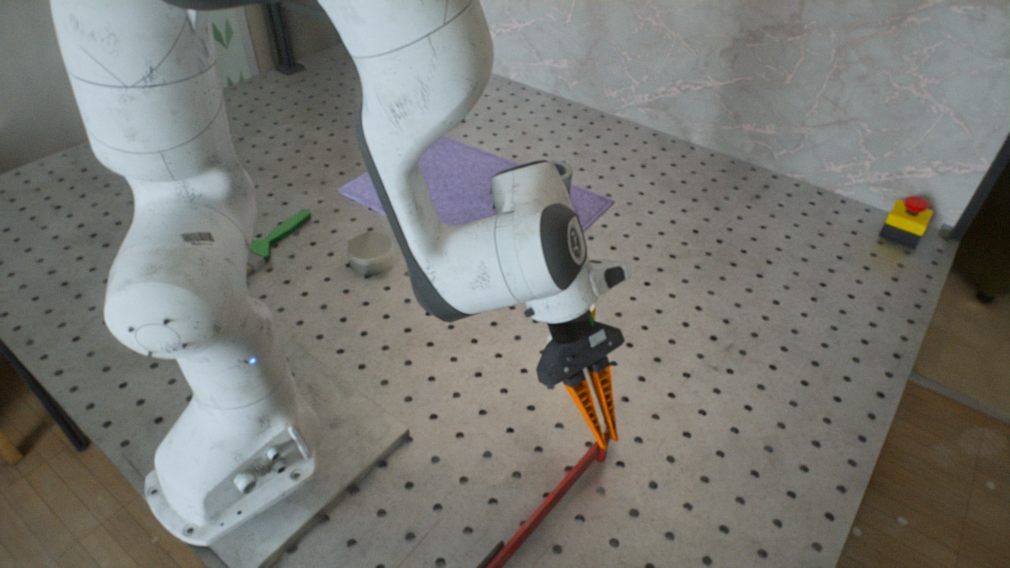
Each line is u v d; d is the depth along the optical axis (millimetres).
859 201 1345
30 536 1583
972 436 1860
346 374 966
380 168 562
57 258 1159
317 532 777
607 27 1503
